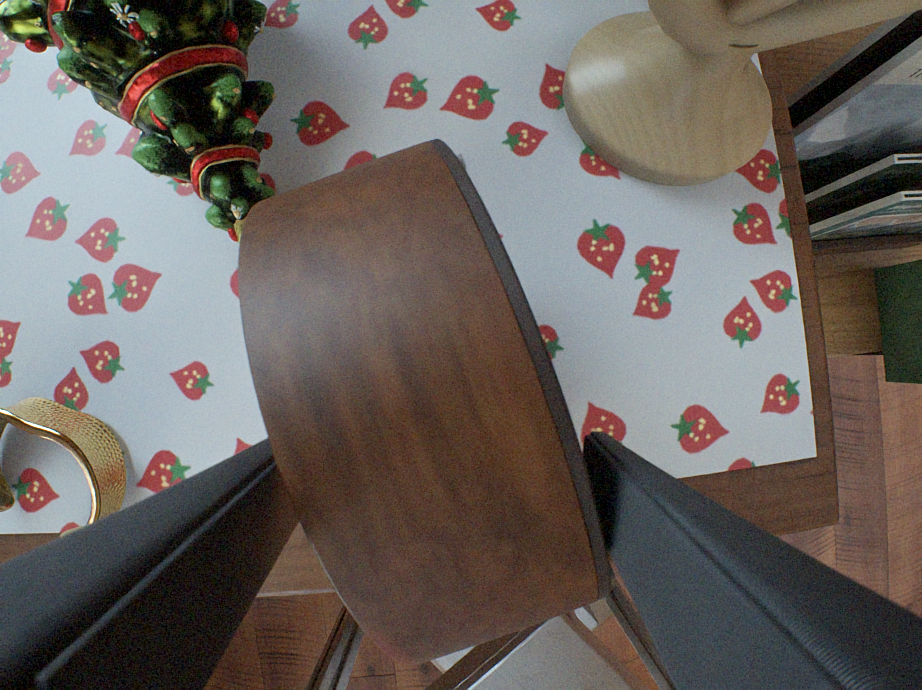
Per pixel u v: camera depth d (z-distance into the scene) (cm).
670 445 18.3
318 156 18.8
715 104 15.7
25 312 18.5
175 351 18.4
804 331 18.6
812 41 54.2
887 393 110.3
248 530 6.0
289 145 18.8
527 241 18.6
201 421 18.3
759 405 18.4
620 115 16.9
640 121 16.7
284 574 18.2
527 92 18.9
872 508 109.1
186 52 13.7
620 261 18.6
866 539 108.8
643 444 18.3
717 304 18.5
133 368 18.4
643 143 17.1
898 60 25.8
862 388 110.3
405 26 19.0
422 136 18.8
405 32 19.0
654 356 18.5
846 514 109.0
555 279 18.6
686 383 18.4
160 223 18.6
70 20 12.0
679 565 5.3
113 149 18.8
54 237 18.6
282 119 18.8
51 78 18.9
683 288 18.6
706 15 12.2
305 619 107.9
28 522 18.1
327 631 107.8
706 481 18.4
